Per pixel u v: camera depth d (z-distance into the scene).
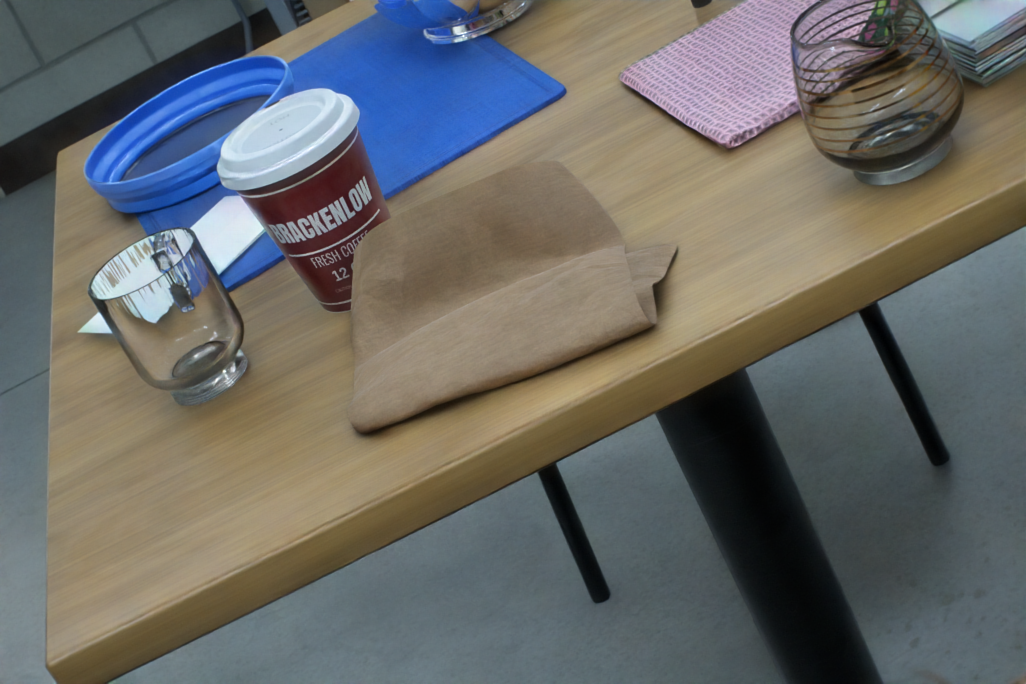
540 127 1.362
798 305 1.056
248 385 1.231
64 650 1.066
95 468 1.227
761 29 1.320
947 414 2.187
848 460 2.197
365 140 1.465
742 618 2.054
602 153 1.288
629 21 1.451
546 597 2.226
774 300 1.056
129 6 4.042
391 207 1.357
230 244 1.402
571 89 1.393
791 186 1.147
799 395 2.339
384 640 2.288
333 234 1.220
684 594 2.127
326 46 1.675
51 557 1.158
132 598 1.081
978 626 1.893
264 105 1.515
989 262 2.396
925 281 2.422
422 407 1.102
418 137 1.427
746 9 1.357
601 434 1.067
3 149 4.114
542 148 1.333
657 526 2.248
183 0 4.058
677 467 2.325
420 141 1.420
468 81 1.475
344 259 1.231
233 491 1.131
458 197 1.171
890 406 2.245
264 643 2.385
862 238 1.068
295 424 1.164
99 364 1.351
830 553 2.079
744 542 1.562
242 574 1.062
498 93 1.432
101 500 1.189
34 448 3.094
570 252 1.180
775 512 1.551
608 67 1.398
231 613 1.071
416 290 1.187
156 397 1.272
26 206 4.046
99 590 1.103
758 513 1.547
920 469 2.129
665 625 2.098
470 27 1.543
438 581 2.340
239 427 1.191
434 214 1.175
